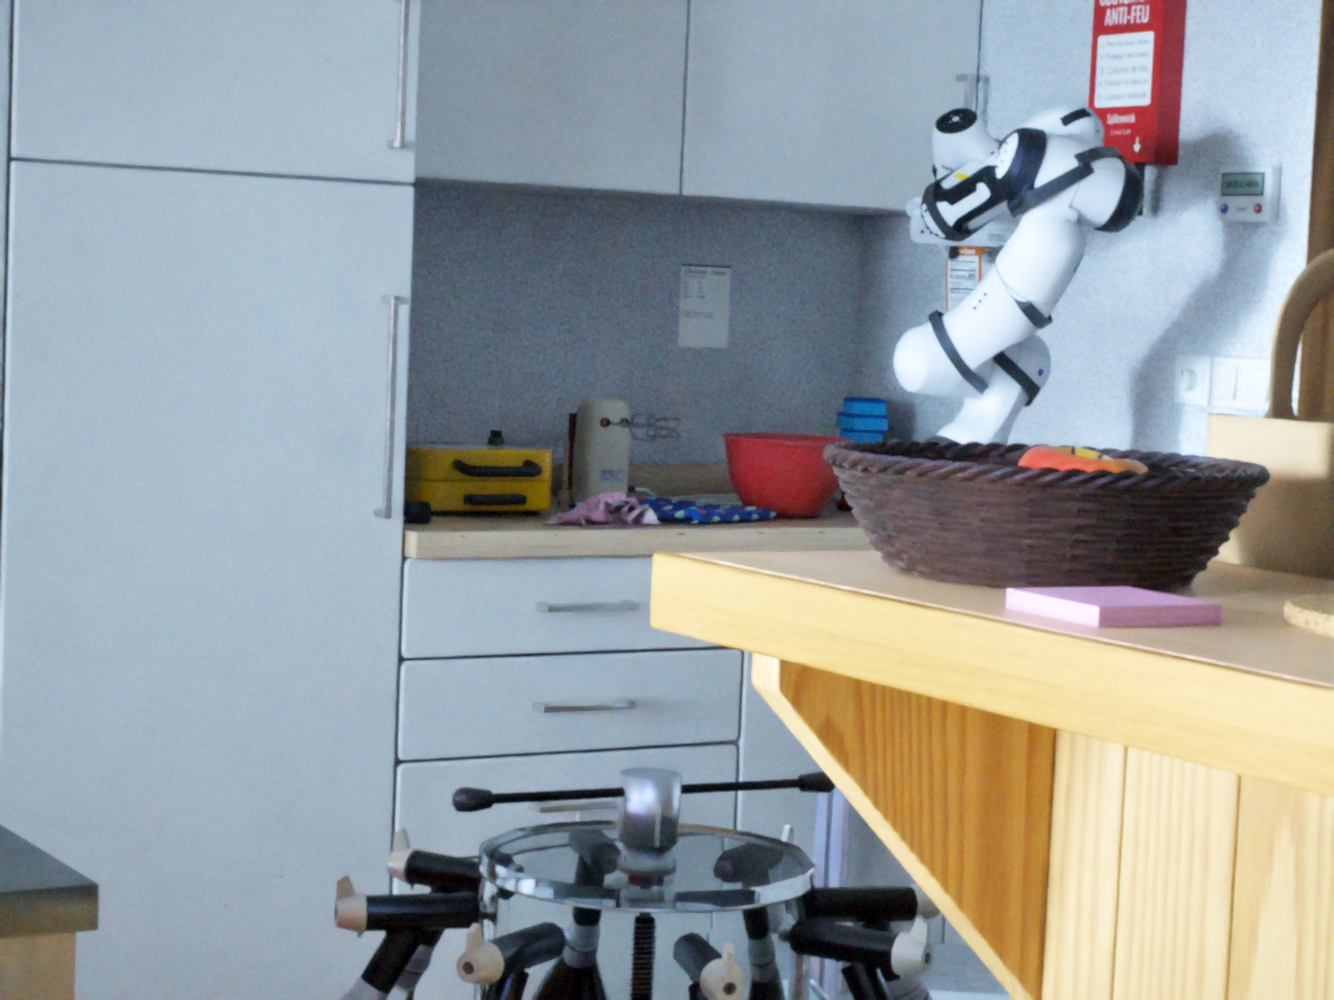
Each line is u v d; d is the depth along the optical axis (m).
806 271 4.950
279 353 3.801
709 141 4.429
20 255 3.596
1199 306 4.231
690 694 4.208
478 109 4.206
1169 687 1.198
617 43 4.324
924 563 1.470
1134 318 4.361
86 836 3.716
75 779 3.700
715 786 2.094
